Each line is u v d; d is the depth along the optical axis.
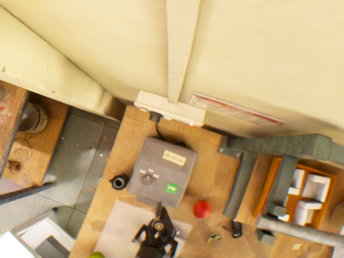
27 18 0.484
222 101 0.547
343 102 0.246
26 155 2.017
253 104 0.474
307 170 0.660
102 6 0.318
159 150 1.045
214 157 1.096
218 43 0.284
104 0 0.299
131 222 1.182
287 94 0.332
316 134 0.350
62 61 0.708
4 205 2.250
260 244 0.942
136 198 1.132
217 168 1.083
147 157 1.058
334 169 0.616
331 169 0.622
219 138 1.099
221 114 0.729
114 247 1.188
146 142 1.072
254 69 0.306
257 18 0.197
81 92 0.892
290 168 0.451
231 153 1.066
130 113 1.258
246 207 0.730
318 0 0.131
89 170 2.063
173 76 0.468
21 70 0.559
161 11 0.270
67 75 0.758
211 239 1.037
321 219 0.574
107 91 1.174
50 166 2.170
